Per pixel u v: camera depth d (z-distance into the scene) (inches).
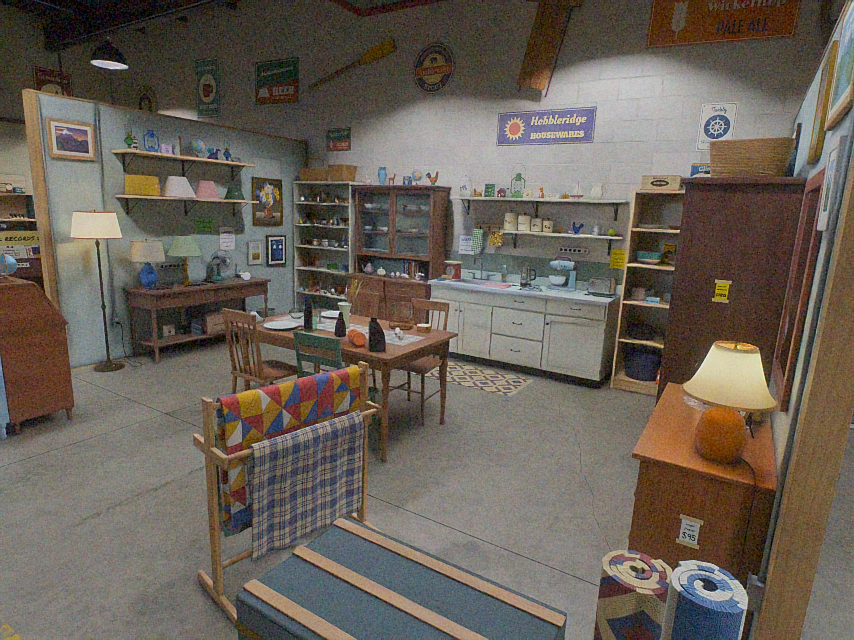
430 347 147.66
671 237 197.35
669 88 190.11
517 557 99.69
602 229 210.87
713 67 181.84
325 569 64.25
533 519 112.50
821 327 57.57
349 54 262.76
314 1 269.06
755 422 93.26
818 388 57.59
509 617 58.05
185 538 101.17
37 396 144.48
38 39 336.34
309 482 87.63
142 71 356.13
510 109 223.12
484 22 222.99
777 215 104.60
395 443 146.78
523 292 207.30
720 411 76.96
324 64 272.15
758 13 172.40
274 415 85.35
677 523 77.86
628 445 151.56
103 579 89.15
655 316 204.95
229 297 235.78
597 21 199.30
